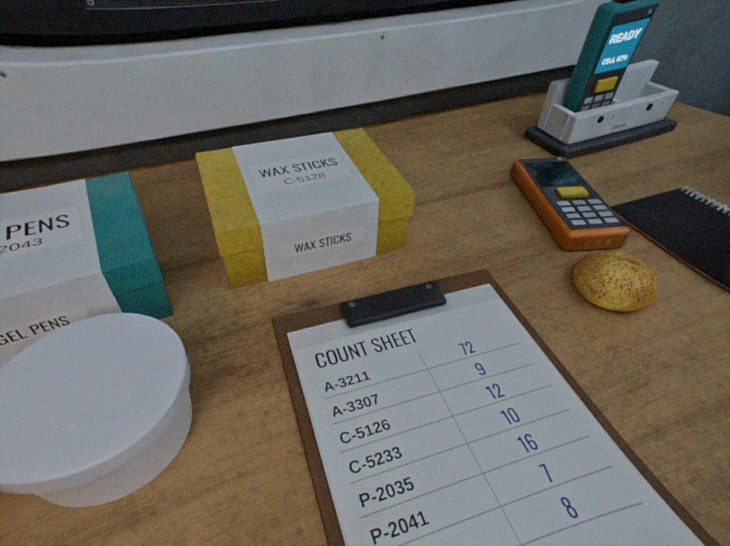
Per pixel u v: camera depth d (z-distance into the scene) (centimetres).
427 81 66.9
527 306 44.8
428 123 74.2
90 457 26.5
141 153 63.5
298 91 59.6
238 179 47.1
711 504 32.3
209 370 38.8
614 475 32.4
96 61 48.7
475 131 72.3
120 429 27.7
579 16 71.5
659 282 47.6
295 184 46.5
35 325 37.0
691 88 106.9
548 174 57.5
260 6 54.3
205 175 47.5
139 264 38.0
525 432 34.5
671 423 36.1
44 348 32.0
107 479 28.5
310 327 41.7
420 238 52.3
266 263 45.0
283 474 32.5
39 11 47.2
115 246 39.0
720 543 30.9
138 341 32.4
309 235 44.6
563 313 44.2
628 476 32.4
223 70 54.2
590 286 44.0
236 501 31.2
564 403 36.4
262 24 59.8
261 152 51.2
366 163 50.0
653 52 94.3
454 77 68.5
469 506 30.6
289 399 36.9
